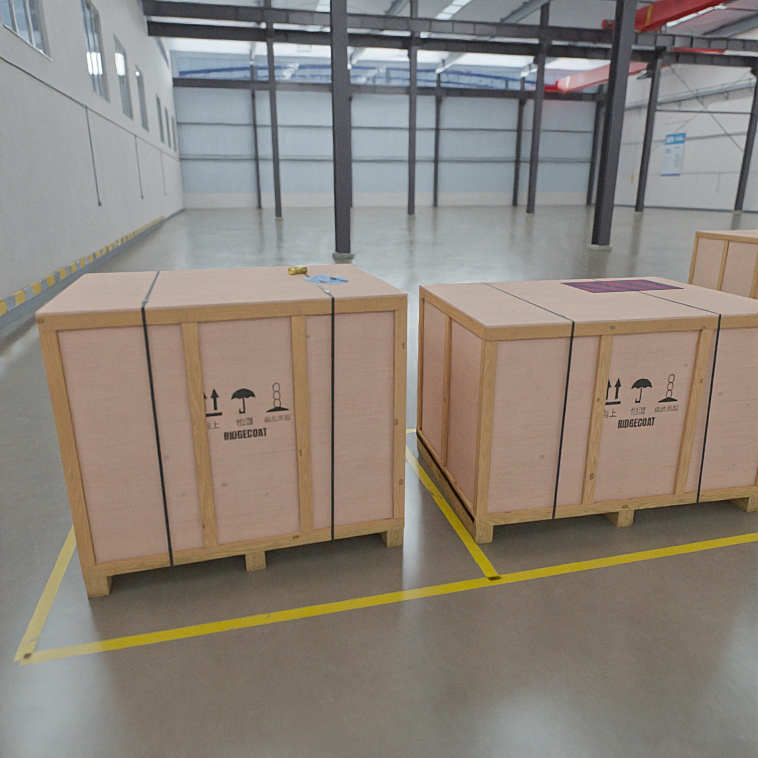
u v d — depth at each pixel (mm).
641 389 3004
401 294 2658
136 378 2468
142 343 2434
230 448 2670
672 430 3117
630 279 4029
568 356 2869
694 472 3228
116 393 2464
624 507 3180
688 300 3296
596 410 2966
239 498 2753
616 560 2932
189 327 2448
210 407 2591
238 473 2716
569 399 2942
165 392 2518
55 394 2379
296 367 2623
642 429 3079
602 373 2910
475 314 2953
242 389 2606
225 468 2692
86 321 2331
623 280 3963
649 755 1931
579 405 2963
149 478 2608
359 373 2737
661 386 3022
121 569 2672
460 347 3169
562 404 2943
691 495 3243
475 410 2998
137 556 2698
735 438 3212
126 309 2359
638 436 3087
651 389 3016
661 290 3609
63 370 2376
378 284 2905
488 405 2843
